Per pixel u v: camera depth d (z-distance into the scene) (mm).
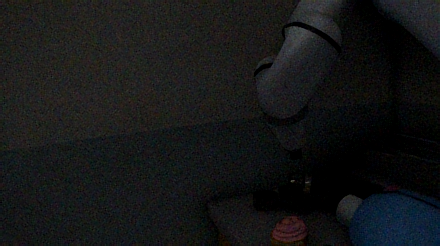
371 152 762
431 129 801
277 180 840
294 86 464
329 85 849
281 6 778
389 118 935
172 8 702
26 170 652
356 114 890
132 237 747
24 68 621
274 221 638
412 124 874
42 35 623
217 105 765
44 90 643
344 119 879
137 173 731
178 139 749
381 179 705
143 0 680
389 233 343
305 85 462
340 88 861
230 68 762
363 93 889
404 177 643
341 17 456
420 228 312
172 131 742
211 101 759
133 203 737
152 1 686
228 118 777
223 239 754
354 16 848
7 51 602
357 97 884
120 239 739
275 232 510
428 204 335
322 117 855
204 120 761
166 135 739
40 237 678
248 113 790
